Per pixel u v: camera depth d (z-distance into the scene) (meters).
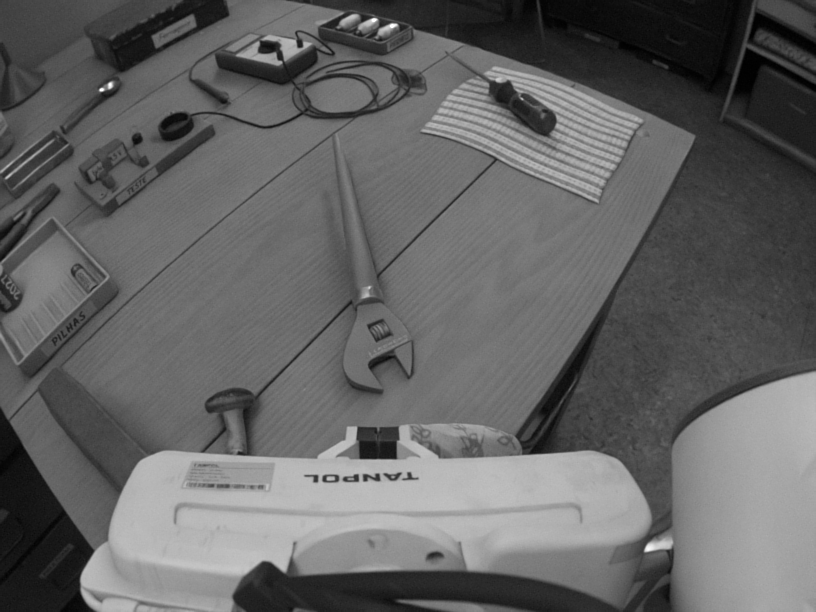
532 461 0.211
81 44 0.924
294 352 0.444
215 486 0.191
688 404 1.299
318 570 0.157
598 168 0.556
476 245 0.500
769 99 1.807
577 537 0.149
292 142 0.614
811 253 1.575
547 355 0.427
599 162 0.562
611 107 0.627
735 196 1.760
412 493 0.192
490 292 0.468
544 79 0.669
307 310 0.469
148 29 0.776
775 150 1.934
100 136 0.675
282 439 0.399
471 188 0.547
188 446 0.398
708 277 1.544
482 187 0.547
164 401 0.422
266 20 0.847
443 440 0.325
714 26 1.925
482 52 0.722
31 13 0.824
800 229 1.648
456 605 0.115
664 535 0.937
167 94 0.721
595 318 0.453
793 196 1.756
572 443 1.274
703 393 1.313
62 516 0.811
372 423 0.403
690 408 1.292
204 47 0.807
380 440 0.250
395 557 0.156
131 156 0.590
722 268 1.562
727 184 1.801
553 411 0.512
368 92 0.668
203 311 0.476
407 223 0.522
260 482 0.196
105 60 0.823
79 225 0.564
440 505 0.185
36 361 0.439
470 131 0.603
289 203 0.551
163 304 0.484
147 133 0.630
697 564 0.107
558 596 0.085
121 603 0.138
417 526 0.156
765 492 0.097
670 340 1.422
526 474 0.202
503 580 0.092
